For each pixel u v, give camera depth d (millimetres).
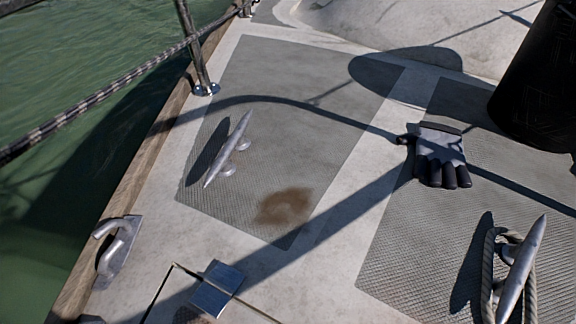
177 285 346
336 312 326
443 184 490
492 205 468
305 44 894
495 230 419
